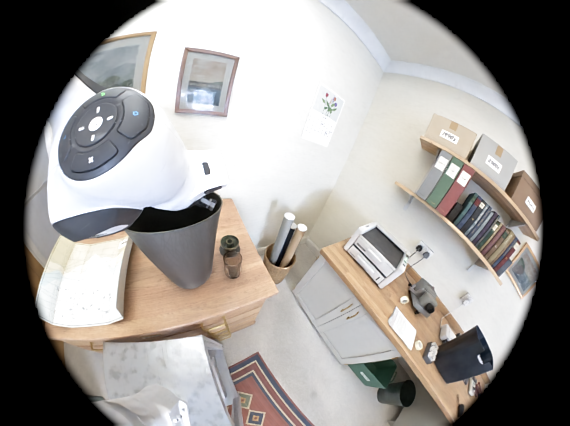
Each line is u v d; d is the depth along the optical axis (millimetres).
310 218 1636
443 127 386
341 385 673
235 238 578
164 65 230
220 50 296
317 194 1388
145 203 89
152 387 132
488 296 281
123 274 264
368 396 571
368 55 490
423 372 271
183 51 225
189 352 271
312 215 1614
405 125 701
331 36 358
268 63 428
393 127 786
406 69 454
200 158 170
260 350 829
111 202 58
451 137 367
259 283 497
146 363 183
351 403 535
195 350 283
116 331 177
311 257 1785
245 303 421
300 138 854
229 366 673
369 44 400
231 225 695
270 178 973
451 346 262
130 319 228
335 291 802
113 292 244
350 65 545
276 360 793
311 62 484
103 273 262
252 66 415
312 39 366
